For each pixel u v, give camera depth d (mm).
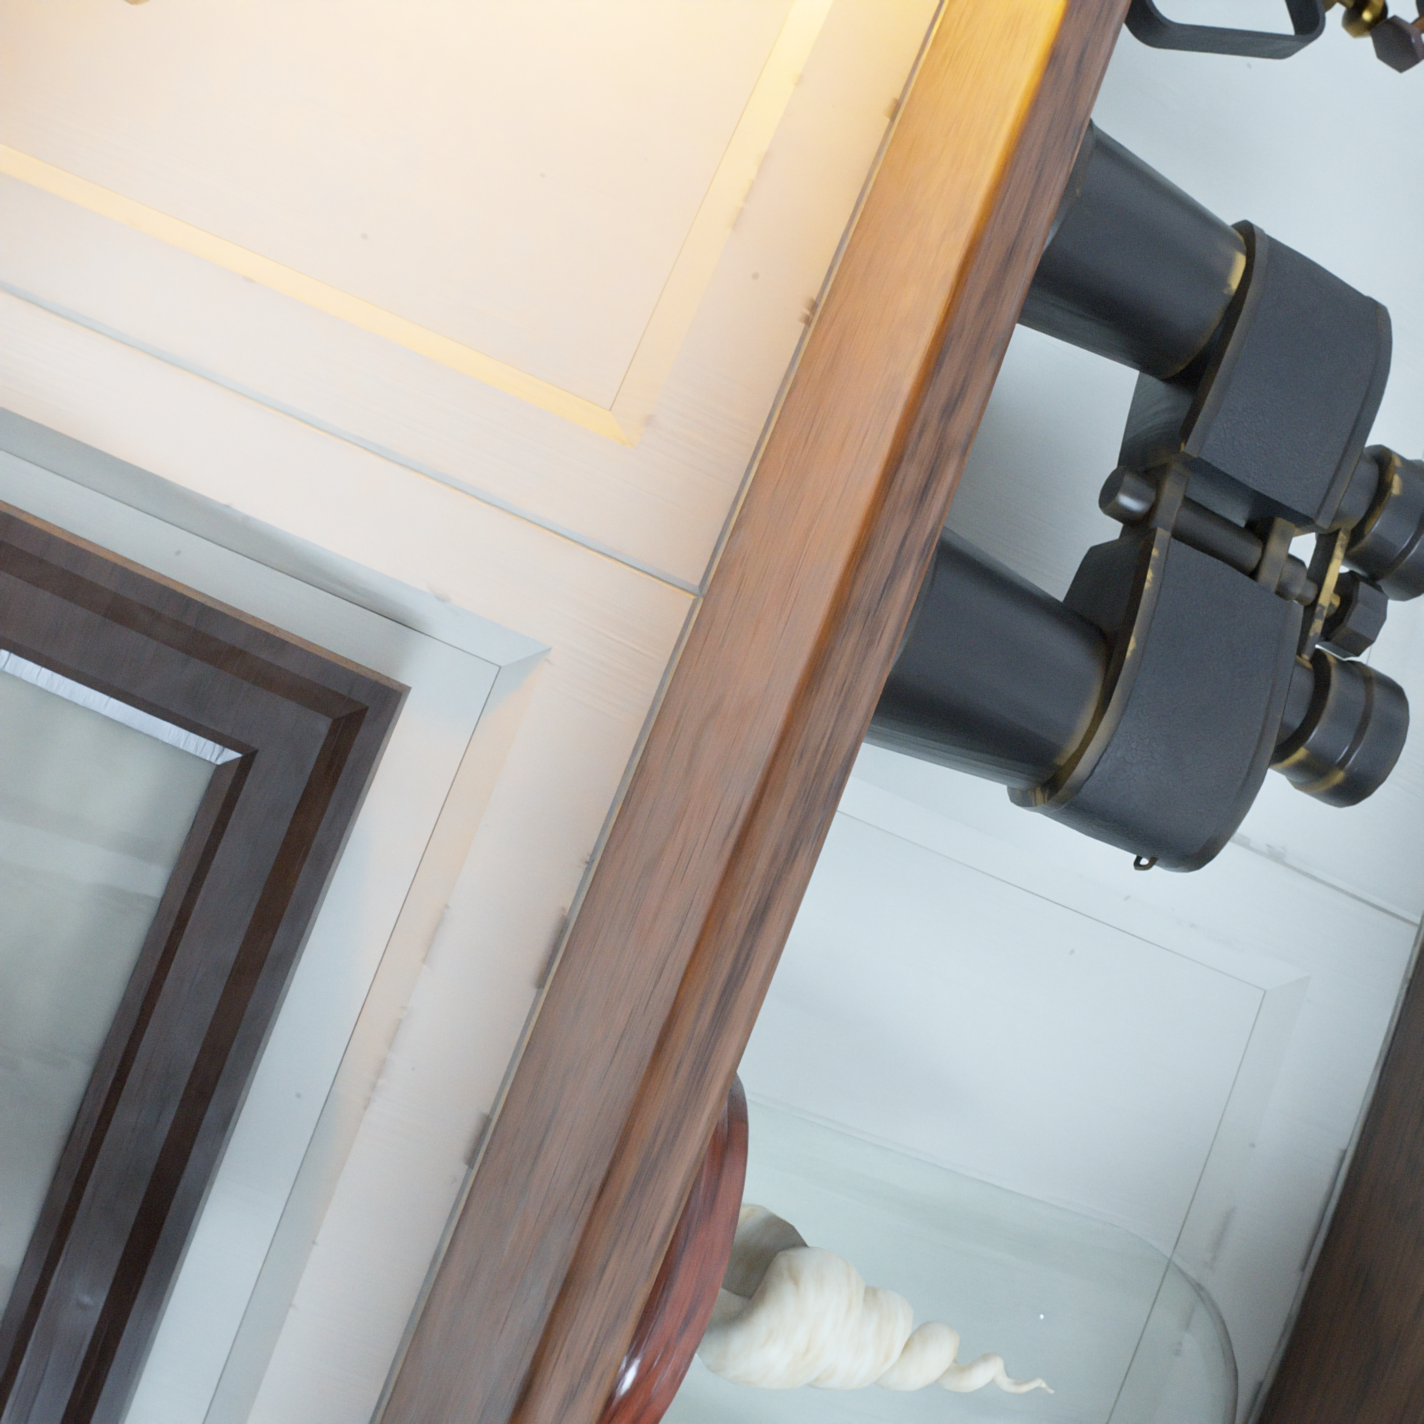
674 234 490
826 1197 480
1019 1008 501
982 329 344
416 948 448
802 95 497
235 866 416
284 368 447
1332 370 414
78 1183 397
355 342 454
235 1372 426
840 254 498
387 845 453
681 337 481
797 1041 481
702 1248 335
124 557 402
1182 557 406
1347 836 531
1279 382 411
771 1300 377
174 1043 408
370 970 449
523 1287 336
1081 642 396
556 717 461
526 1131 399
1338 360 415
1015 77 369
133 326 436
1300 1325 506
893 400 352
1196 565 407
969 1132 494
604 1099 338
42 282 430
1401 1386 449
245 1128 436
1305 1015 521
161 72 451
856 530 337
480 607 458
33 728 403
